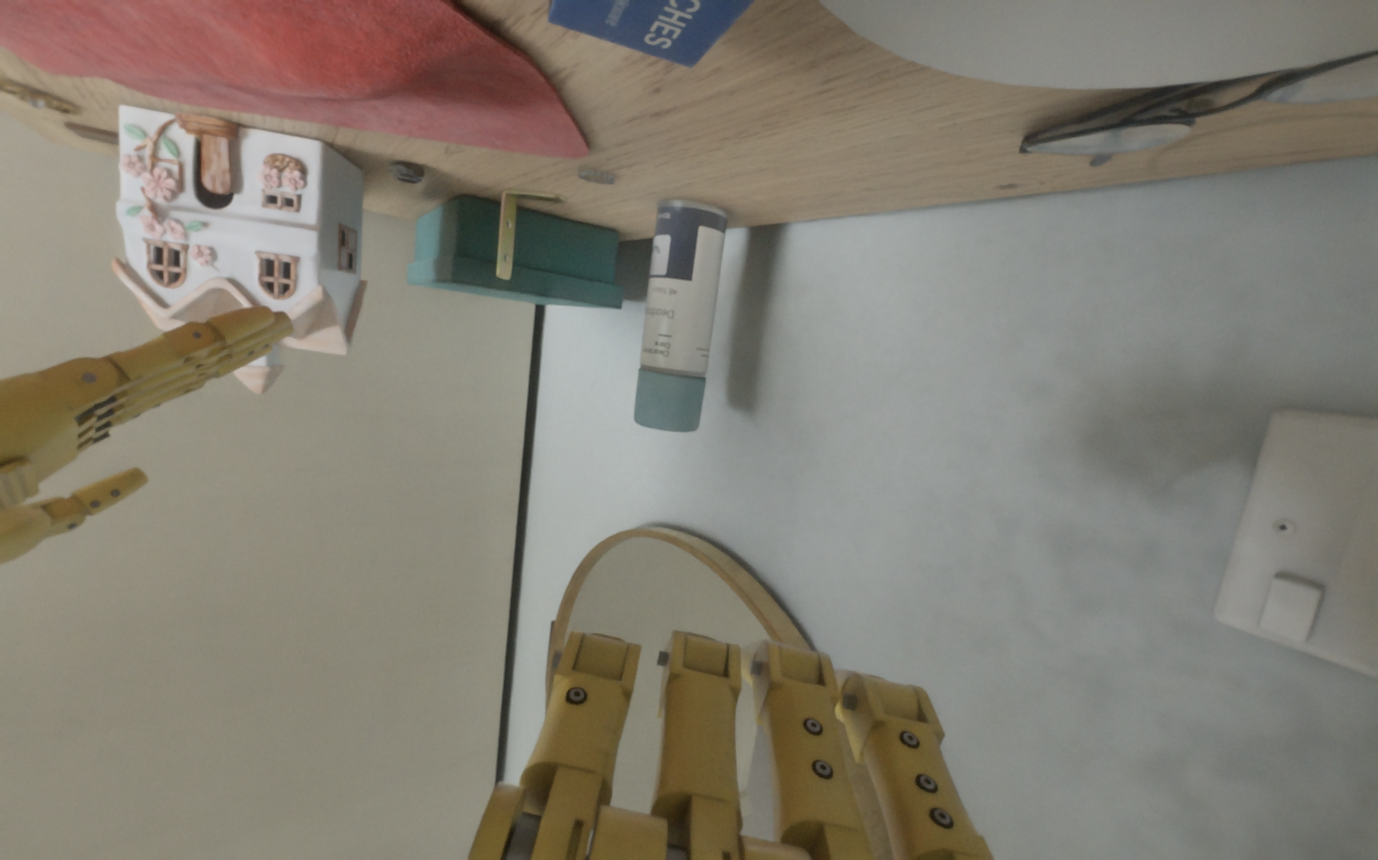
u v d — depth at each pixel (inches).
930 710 4.60
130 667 24.20
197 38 7.83
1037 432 11.47
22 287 20.25
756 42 6.77
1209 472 9.39
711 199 14.40
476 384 29.82
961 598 12.69
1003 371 12.00
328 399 26.22
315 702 28.63
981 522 12.35
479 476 30.93
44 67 9.84
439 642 31.61
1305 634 8.14
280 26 7.12
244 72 8.08
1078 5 4.54
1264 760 8.86
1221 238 9.29
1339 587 8.04
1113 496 10.44
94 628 23.28
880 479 14.36
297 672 27.88
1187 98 6.36
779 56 7.02
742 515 18.45
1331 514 8.11
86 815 24.41
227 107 11.81
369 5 6.60
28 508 10.67
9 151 19.45
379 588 29.22
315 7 6.77
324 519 27.15
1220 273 9.30
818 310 15.99
